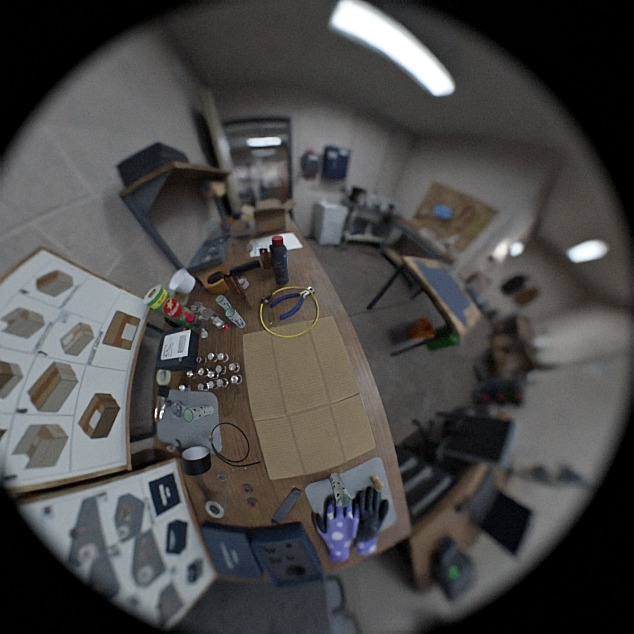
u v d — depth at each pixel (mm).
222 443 186
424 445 578
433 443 511
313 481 152
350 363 296
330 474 161
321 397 255
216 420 212
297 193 1548
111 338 103
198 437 180
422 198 1087
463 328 455
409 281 1875
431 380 998
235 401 245
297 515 97
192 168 185
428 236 1220
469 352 1133
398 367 1111
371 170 1179
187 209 446
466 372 972
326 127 601
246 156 3527
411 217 1483
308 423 224
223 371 261
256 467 166
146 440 124
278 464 170
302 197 1630
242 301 392
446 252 985
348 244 2353
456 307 539
